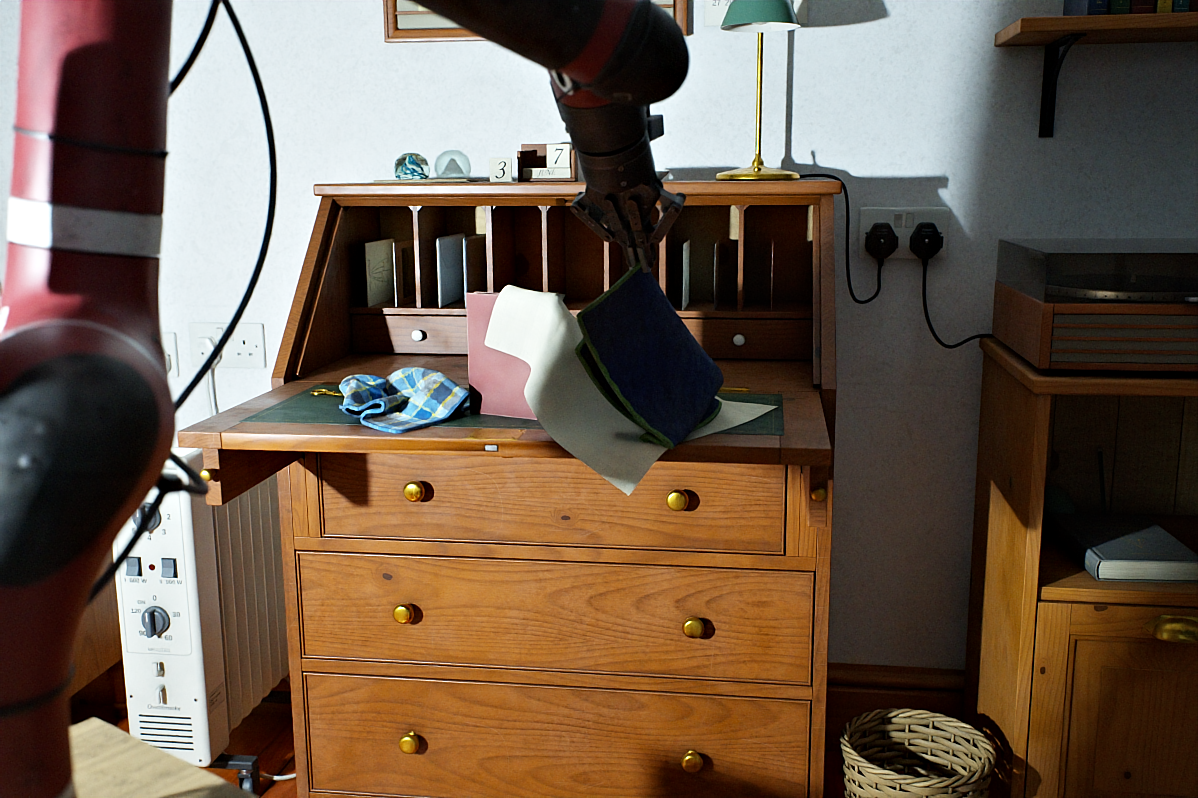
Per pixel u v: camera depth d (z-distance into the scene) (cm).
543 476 160.8
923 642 206.7
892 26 187.1
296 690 172.9
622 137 110.9
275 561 215.3
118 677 223.2
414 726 171.5
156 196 86.4
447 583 166.1
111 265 83.9
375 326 188.3
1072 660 160.9
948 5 185.3
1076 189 188.0
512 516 162.7
